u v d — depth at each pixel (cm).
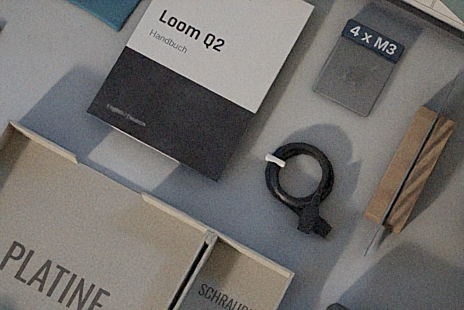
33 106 93.7
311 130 93.5
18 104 93.7
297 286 90.6
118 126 92.0
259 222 91.7
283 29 94.0
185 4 94.4
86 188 91.9
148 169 92.6
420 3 94.0
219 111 92.4
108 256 90.7
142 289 90.2
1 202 91.6
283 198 91.3
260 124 93.5
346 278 90.8
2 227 91.1
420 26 95.6
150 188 92.2
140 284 90.3
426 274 90.9
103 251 90.8
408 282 90.8
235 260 90.8
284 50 93.6
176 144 91.7
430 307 90.4
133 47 93.5
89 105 93.7
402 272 90.9
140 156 92.8
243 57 93.4
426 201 92.3
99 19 95.4
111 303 89.9
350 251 91.3
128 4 95.5
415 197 90.6
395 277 90.9
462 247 91.5
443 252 91.3
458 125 93.7
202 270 90.6
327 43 95.2
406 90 94.3
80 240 91.0
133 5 95.5
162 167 92.6
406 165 91.2
